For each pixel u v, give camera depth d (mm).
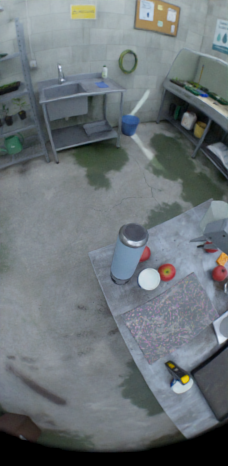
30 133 2115
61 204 1661
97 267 540
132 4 1102
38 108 1882
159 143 2373
